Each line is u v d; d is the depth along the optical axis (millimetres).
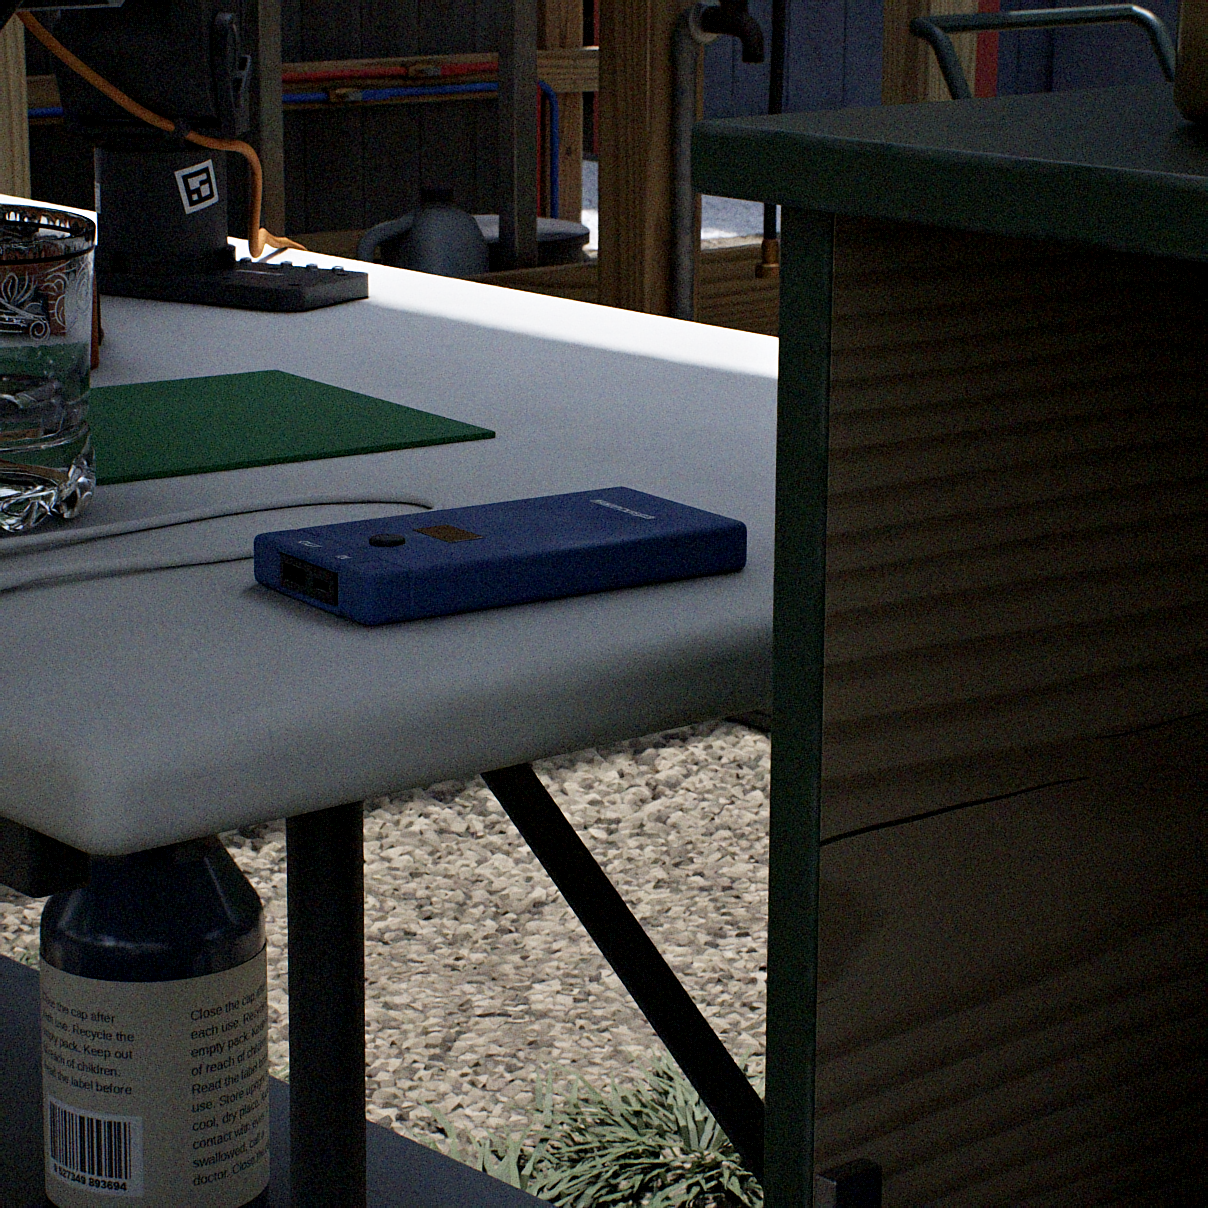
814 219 832
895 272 846
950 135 796
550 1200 2388
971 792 901
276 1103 1688
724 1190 2450
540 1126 2564
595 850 3224
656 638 987
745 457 1247
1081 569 914
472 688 940
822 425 841
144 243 1616
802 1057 881
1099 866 941
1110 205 731
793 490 852
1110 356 906
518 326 1546
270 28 4620
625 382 1403
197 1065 1463
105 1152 1468
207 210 1624
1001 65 8158
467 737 938
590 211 8105
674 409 1342
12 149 3584
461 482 1198
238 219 6857
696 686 993
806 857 869
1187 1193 994
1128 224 728
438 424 1293
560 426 1305
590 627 992
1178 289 919
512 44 4205
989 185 756
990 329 873
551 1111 2574
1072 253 888
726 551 1059
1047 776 920
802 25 8505
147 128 1615
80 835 872
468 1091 2638
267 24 4615
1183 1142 989
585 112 10528
